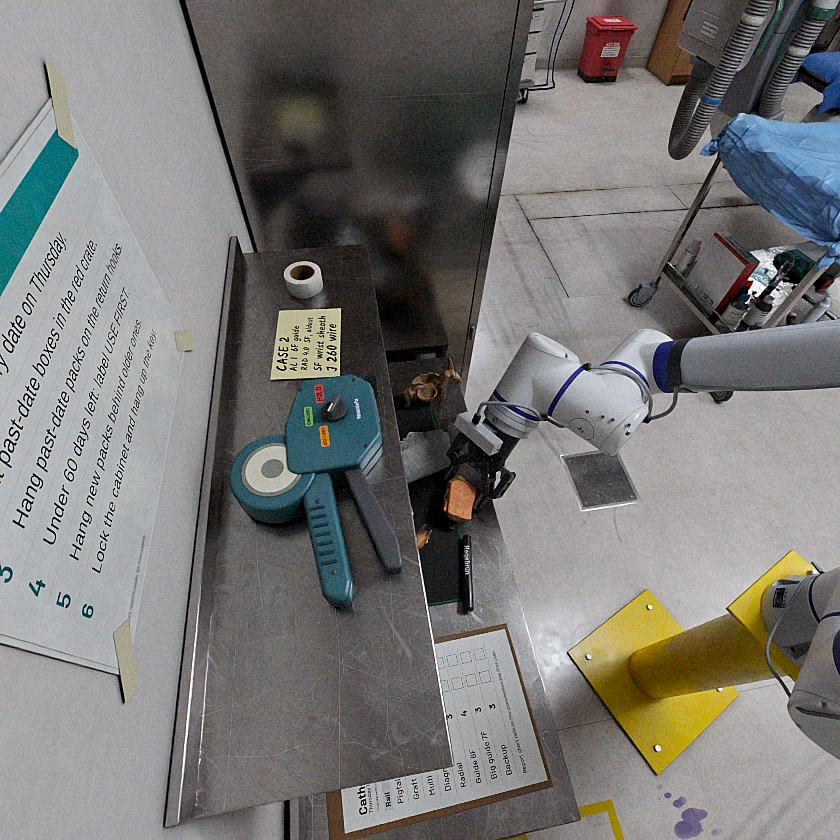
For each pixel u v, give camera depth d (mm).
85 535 262
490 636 783
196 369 483
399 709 375
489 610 811
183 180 511
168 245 445
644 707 1507
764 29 2084
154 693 321
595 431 728
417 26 629
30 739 208
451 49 656
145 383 359
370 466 493
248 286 673
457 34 643
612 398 721
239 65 632
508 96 719
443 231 893
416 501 923
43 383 242
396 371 1125
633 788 1394
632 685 1543
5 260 225
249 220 813
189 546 411
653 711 1501
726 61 2062
